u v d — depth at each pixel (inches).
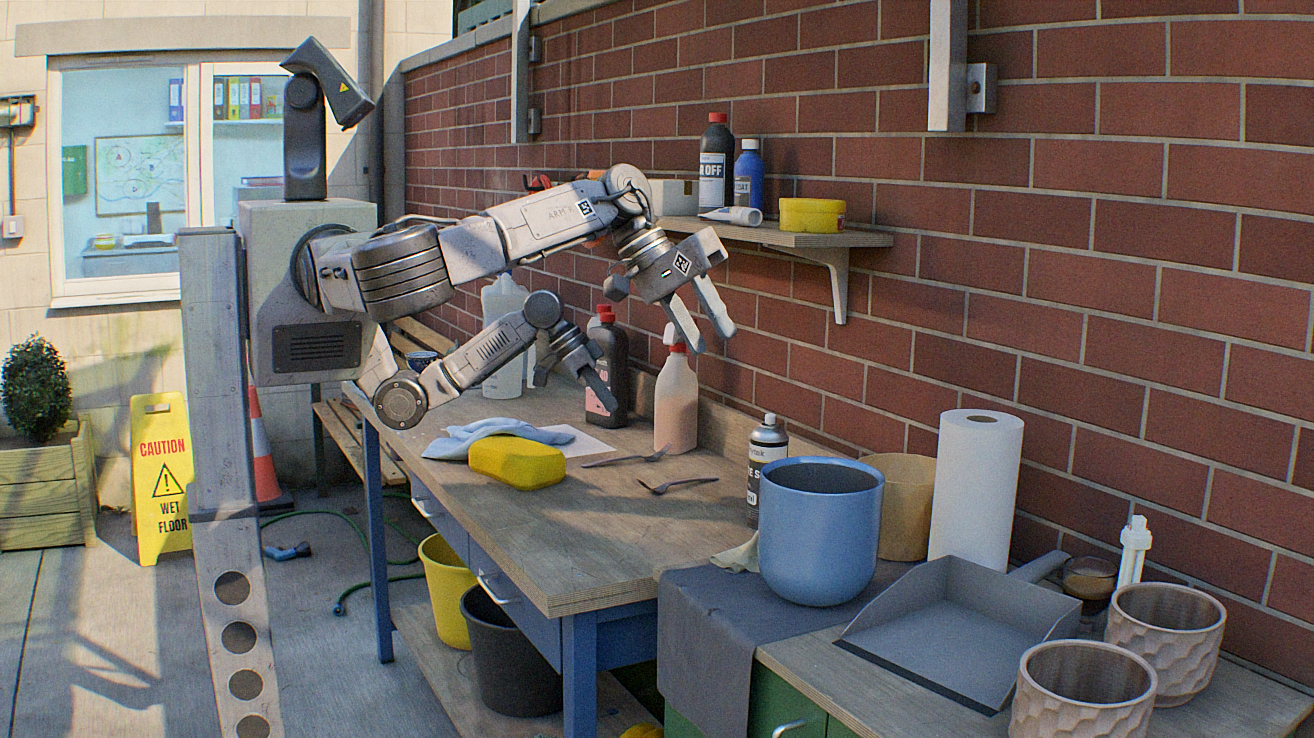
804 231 60.92
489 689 90.45
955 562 48.30
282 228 53.76
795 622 46.83
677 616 50.67
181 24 148.35
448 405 94.89
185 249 54.23
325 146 58.76
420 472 76.70
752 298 76.65
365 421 105.84
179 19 148.02
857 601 49.14
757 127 74.10
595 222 46.19
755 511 63.15
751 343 77.26
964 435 47.79
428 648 103.23
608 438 84.68
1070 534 50.31
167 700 98.77
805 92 68.40
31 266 143.75
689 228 68.82
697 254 45.43
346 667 110.21
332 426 150.15
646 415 91.69
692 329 49.23
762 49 72.56
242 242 59.70
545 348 113.10
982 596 47.10
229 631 58.68
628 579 55.66
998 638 44.52
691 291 84.96
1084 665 35.77
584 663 56.51
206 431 56.62
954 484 48.50
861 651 43.72
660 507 67.75
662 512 66.77
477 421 80.77
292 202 57.88
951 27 51.93
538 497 69.25
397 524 157.17
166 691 100.63
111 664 104.84
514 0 110.54
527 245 43.48
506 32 118.36
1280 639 38.31
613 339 86.14
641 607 57.75
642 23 89.04
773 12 70.84
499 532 62.38
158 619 117.89
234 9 152.16
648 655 60.77
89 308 149.79
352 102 55.36
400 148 170.41
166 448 137.51
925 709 38.60
